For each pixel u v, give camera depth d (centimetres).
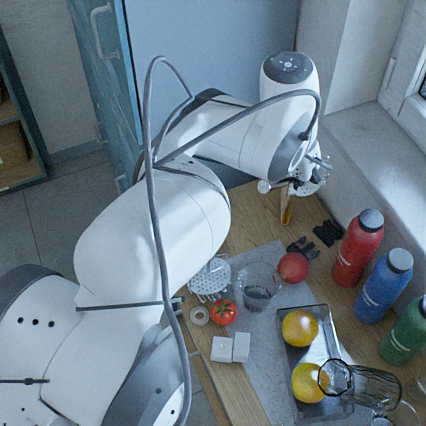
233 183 146.4
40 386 41.6
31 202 226.4
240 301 110.6
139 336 42.1
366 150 106.7
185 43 100.4
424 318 85.3
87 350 41.0
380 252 109.2
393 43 103.3
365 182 103.5
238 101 70.0
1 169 223.0
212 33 101.2
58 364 40.7
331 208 125.1
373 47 101.7
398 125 111.3
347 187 113.9
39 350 41.3
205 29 99.7
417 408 96.1
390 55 105.4
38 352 41.3
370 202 106.5
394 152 106.3
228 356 101.3
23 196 228.4
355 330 106.4
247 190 129.2
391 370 101.0
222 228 50.2
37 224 219.1
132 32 93.2
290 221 123.4
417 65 95.7
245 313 108.9
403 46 97.2
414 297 101.6
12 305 43.4
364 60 103.8
